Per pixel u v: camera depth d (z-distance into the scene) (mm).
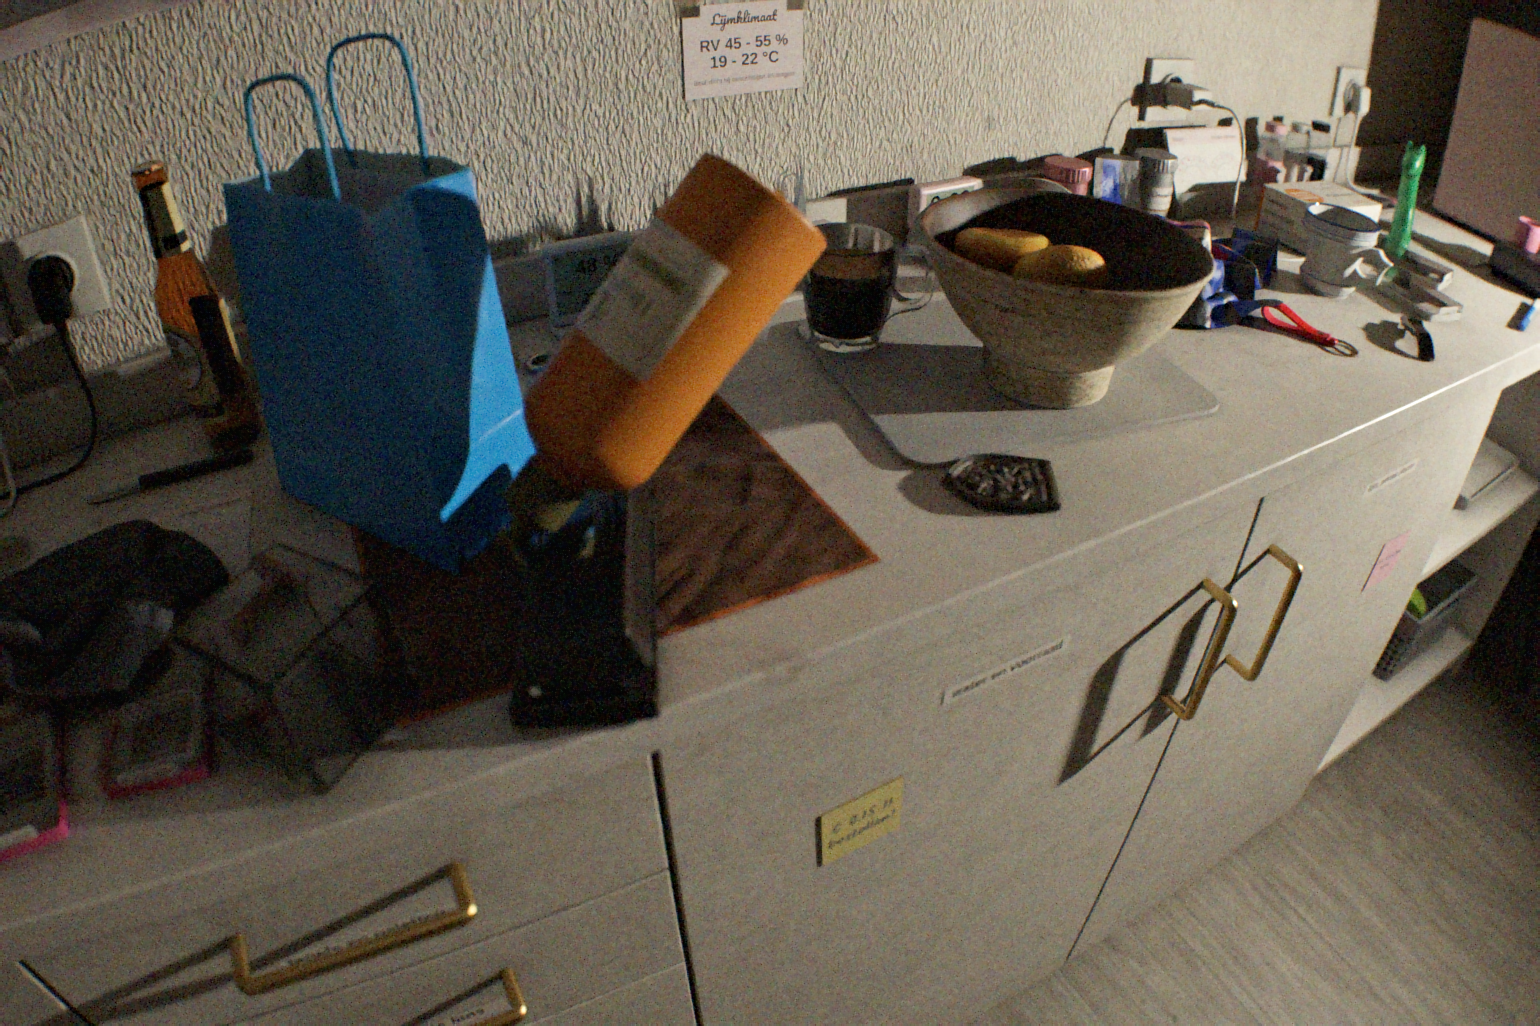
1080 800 818
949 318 811
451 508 523
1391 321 857
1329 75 1170
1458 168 1128
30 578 515
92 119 563
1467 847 1314
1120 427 666
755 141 850
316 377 521
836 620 514
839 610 520
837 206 913
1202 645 765
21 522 593
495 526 566
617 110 772
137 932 389
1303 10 1075
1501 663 1655
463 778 426
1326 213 902
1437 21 1226
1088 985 1203
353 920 457
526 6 685
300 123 651
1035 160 1015
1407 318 829
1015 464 627
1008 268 674
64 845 376
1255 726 972
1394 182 1338
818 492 610
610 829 513
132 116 579
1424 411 739
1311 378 746
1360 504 792
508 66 707
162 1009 425
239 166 645
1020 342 628
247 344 711
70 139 562
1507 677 1622
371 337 468
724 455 642
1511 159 1042
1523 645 1692
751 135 845
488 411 536
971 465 626
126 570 481
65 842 377
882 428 663
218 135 623
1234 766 1013
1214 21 1017
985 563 551
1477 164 1096
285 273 491
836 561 552
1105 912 1083
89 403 649
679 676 481
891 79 876
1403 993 1124
